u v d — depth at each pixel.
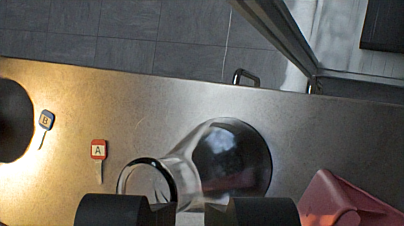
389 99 1.085
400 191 0.277
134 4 1.478
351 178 0.291
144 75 0.376
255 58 1.261
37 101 0.441
